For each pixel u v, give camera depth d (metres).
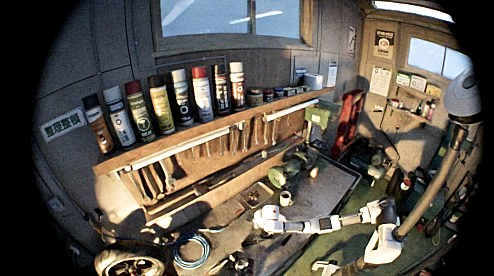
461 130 0.246
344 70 1.821
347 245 1.514
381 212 0.690
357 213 0.770
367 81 2.173
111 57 0.449
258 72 0.978
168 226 0.941
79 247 0.491
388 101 1.985
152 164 0.720
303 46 1.197
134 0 0.402
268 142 1.274
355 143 2.604
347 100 1.607
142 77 0.569
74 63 0.346
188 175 0.893
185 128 0.650
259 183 1.376
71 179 0.448
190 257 0.810
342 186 1.313
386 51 1.754
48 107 0.310
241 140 1.074
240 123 0.809
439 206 1.152
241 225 1.041
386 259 0.478
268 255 0.846
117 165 0.442
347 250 1.458
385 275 1.062
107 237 0.636
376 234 0.646
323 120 1.314
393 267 1.107
